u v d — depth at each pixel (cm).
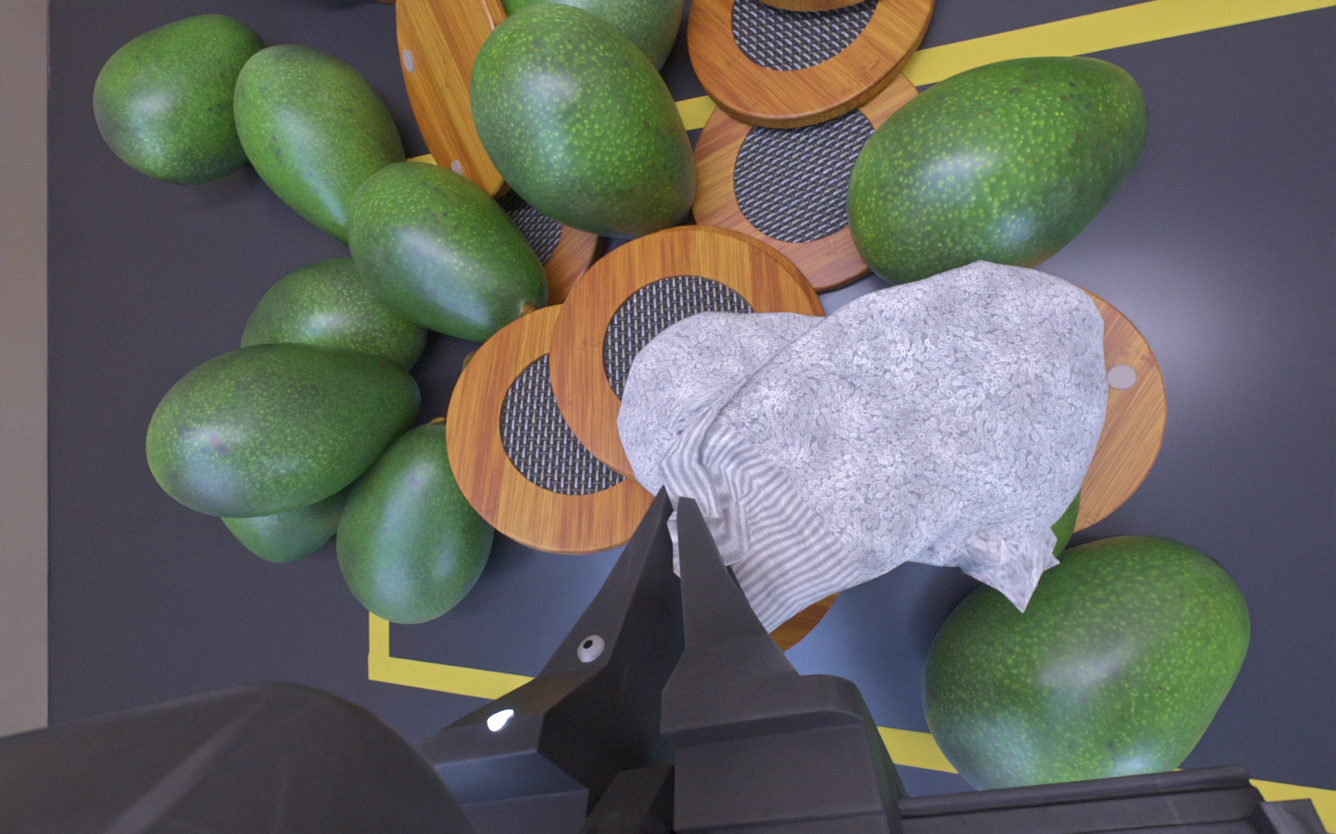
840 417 14.2
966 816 8.9
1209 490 20.9
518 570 30.6
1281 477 20.3
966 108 17.2
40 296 44.2
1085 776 16.6
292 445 22.2
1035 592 18.3
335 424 23.3
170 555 39.8
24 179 43.4
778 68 24.5
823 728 8.6
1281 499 20.3
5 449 42.4
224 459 21.1
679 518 15.0
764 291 22.4
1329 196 19.9
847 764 8.2
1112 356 21.2
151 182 40.6
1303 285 20.1
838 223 24.4
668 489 16.1
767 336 17.8
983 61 23.4
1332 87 19.9
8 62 42.7
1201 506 21.0
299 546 30.5
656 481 18.4
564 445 22.4
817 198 24.7
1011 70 17.5
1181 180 21.2
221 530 38.1
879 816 7.7
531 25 19.0
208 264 38.6
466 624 31.7
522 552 30.5
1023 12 22.9
